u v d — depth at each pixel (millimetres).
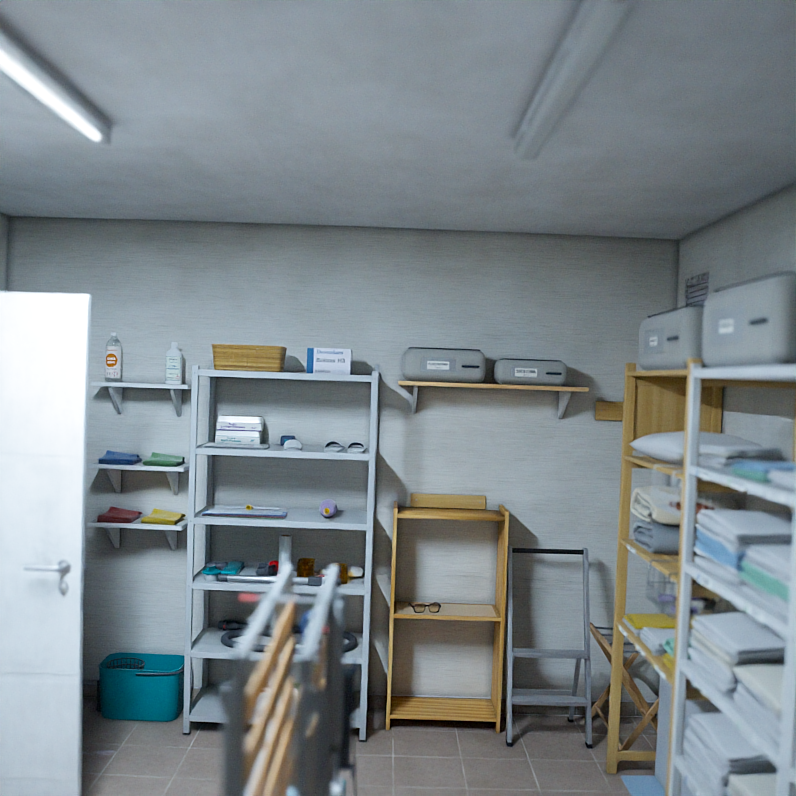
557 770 4070
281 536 4560
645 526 3782
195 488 4315
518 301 4733
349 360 4444
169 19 2000
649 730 4582
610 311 4737
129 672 4453
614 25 1767
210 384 4697
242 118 2778
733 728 2942
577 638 4771
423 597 4761
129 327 4721
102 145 2865
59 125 2907
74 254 4712
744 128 2670
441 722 4618
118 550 4745
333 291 4725
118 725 4397
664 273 4735
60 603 3260
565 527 4759
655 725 4155
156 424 4733
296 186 3761
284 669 2163
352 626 4762
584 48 1898
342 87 2449
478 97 2494
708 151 2951
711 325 2976
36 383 3242
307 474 4744
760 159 3019
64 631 3263
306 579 4350
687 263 4580
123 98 2601
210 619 4756
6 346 3237
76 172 3606
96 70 2358
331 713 2374
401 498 4750
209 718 4322
